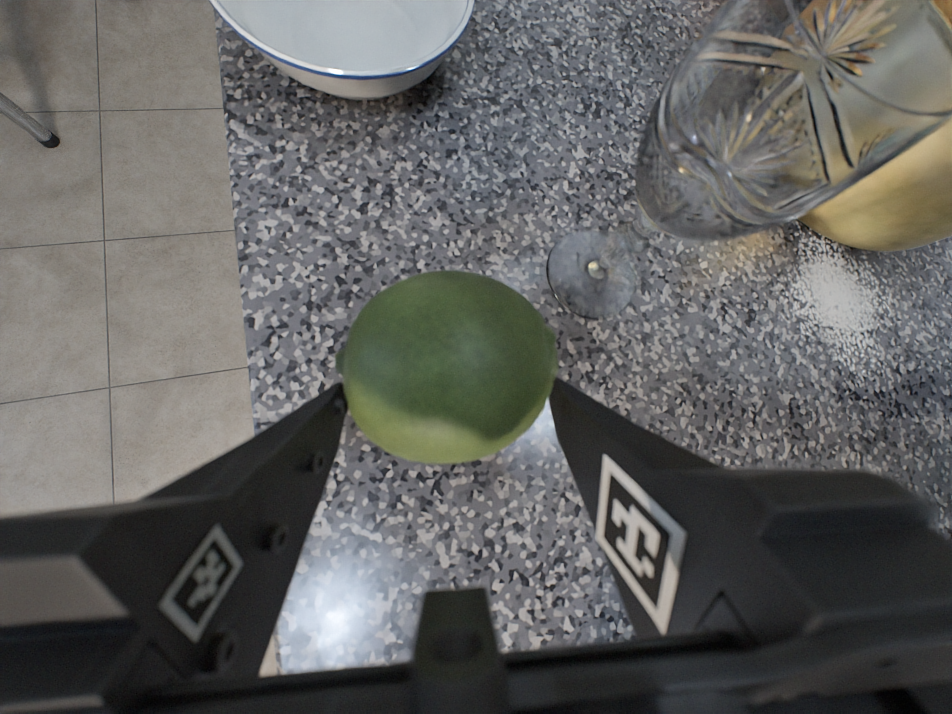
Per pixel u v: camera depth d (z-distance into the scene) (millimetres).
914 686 53
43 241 923
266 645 82
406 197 221
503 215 230
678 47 283
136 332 920
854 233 246
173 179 1005
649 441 86
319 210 211
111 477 855
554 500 203
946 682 54
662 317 236
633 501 82
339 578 178
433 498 192
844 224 243
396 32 235
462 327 92
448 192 227
